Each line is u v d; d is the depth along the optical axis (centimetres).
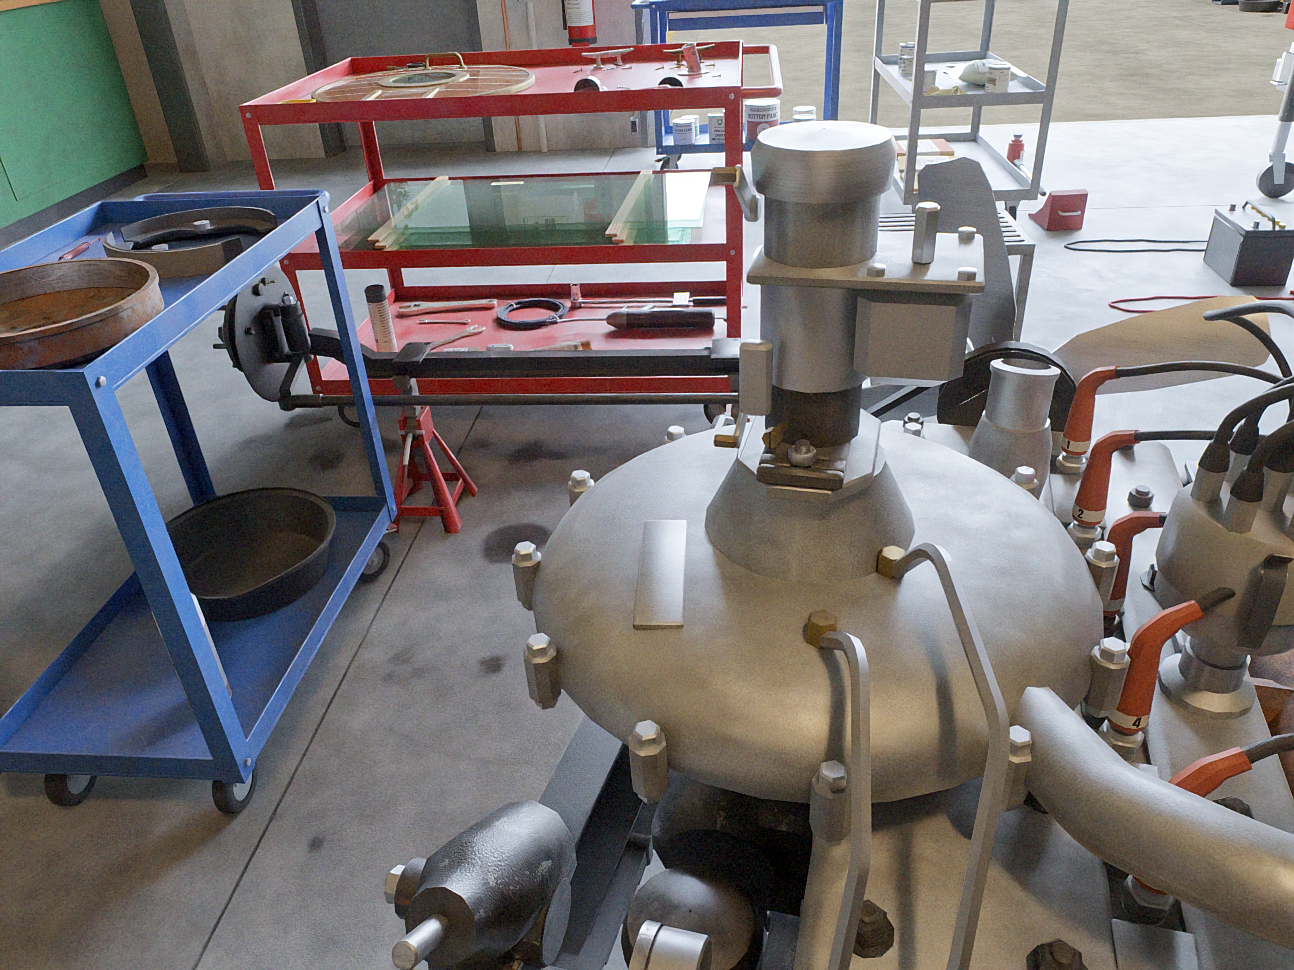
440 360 205.9
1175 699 57.0
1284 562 47.9
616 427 259.2
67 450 264.8
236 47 532.7
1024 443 70.7
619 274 362.5
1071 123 533.3
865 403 102.9
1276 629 50.4
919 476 60.2
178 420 197.0
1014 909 46.4
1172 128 511.1
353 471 246.5
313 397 195.5
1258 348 89.3
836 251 45.3
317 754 164.6
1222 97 569.5
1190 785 42.2
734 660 47.2
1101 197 413.1
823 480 48.9
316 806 155.1
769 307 48.3
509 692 174.9
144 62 541.6
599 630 50.8
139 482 118.0
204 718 136.3
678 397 187.8
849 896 37.4
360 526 199.6
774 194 44.6
